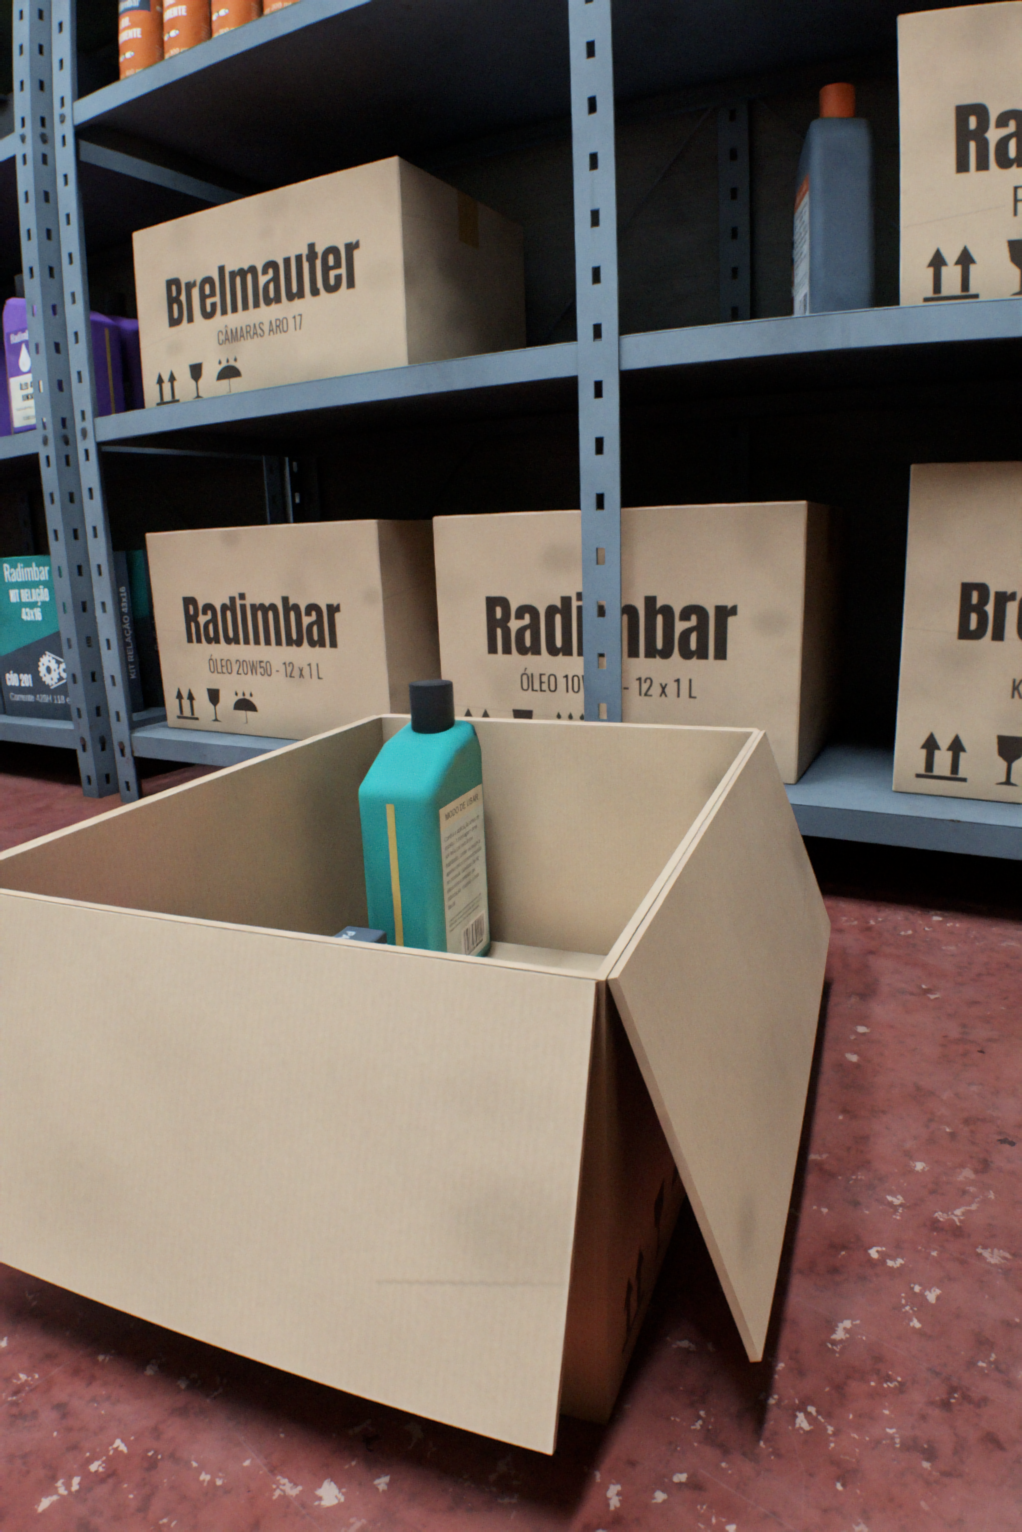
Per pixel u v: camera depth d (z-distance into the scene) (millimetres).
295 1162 333
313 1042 335
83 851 494
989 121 698
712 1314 411
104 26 1480
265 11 955
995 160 705
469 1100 313
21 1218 374
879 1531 303
